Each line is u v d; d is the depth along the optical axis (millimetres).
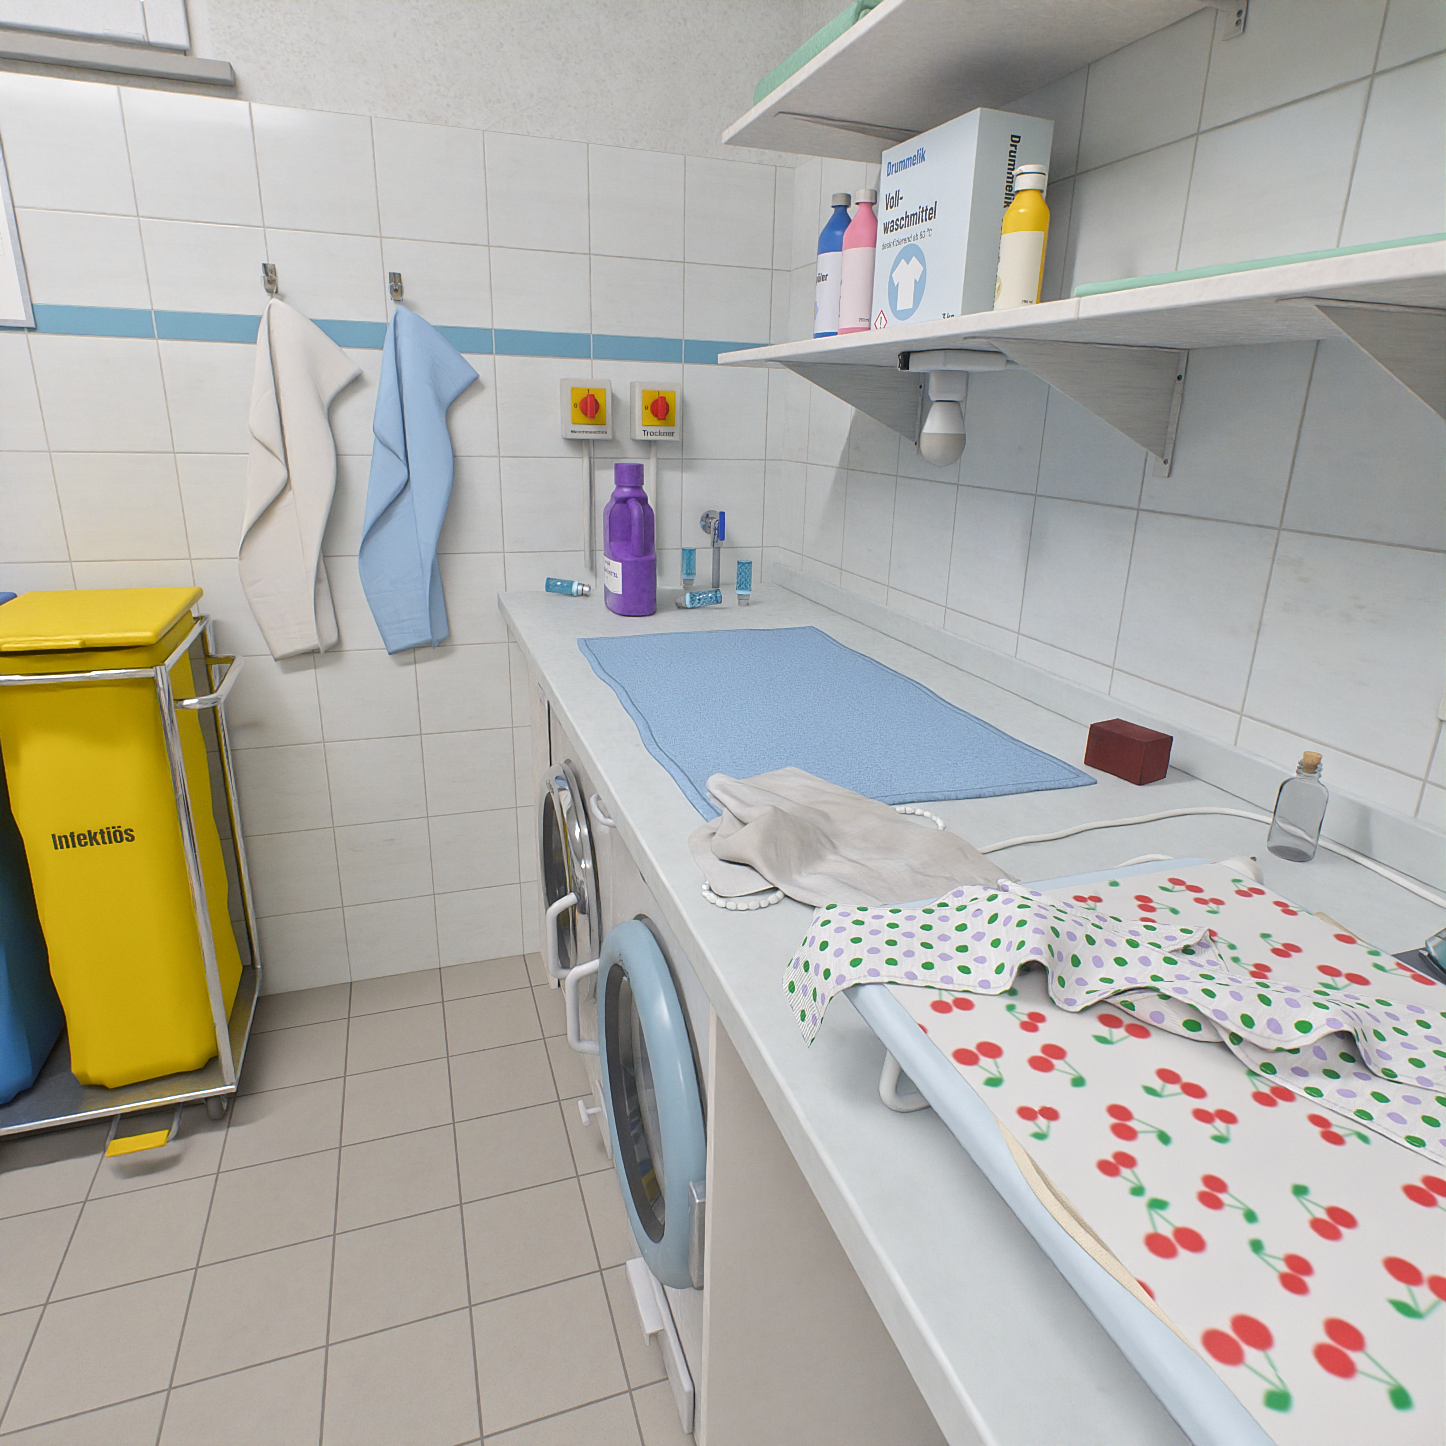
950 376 1165
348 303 1770
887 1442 1087
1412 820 833
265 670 1916
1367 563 865
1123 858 857
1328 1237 349
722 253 1969
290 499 1814
